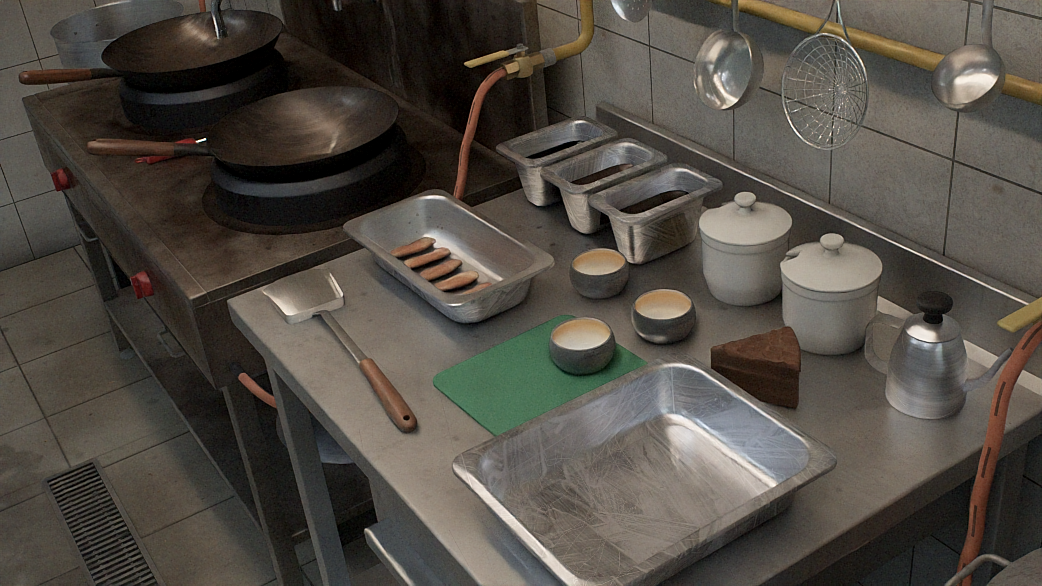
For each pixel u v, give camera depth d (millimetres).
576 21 2031
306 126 2310
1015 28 1290
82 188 2420
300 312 1632
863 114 1391
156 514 2552
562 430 1304
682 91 1846
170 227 2120
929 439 1299
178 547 2455
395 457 1364
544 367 1482
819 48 1556
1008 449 1317
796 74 1612
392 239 1786
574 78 2105
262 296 1714
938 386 1304
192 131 2503
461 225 1760
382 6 2461
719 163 1721
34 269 3596
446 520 1263
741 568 1161
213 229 2096
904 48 1388
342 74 2717
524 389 1446
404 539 1460
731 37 1617
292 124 2309
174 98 2489
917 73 1430
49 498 2636
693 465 1299
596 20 1978
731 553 1180
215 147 2163
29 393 3010
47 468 2732
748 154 1764
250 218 2088
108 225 2299
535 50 2026
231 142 2222
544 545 1124
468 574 1196
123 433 2820
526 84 2062
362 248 1993
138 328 2872
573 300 1621
